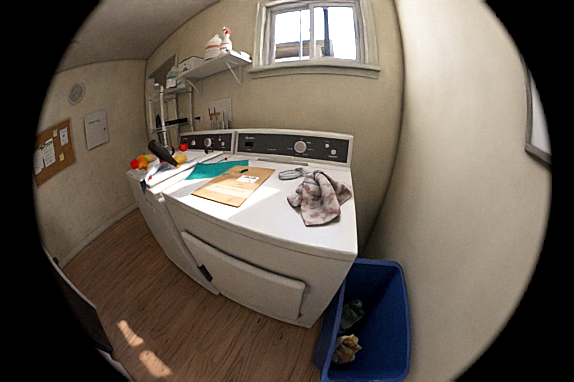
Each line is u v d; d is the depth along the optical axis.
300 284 0.322
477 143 0.165
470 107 0.169
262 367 0.347
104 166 0.921
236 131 0.881
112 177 1.078
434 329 0.115
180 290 0.731
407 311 0.263
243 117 1.032
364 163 0.895
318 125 0.898
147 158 0.640
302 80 0.810
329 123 0.872
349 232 0.306
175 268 0.904
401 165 0.708
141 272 0.707
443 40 0.168
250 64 0.849
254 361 0.380
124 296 0.391
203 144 0.961
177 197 0.408
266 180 0.550
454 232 0.228
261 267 0.375
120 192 1.231
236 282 0.441
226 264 0.389
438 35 0.178
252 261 0.376
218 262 0.408
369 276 0.524
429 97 0.384
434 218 0.347
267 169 0.642
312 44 0.722
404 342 0.167
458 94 0.207
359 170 0.924
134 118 1.306
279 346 0.500
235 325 0.603
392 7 0.368
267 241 0.309
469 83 0.143
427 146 0.441
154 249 1.007
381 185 0.908
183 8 0.507
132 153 1.406
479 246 0.118
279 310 0.460
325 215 0.348
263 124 1.008
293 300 0.363
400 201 0.665
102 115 0.691
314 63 0.708
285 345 0.509
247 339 0.523
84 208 0.541
